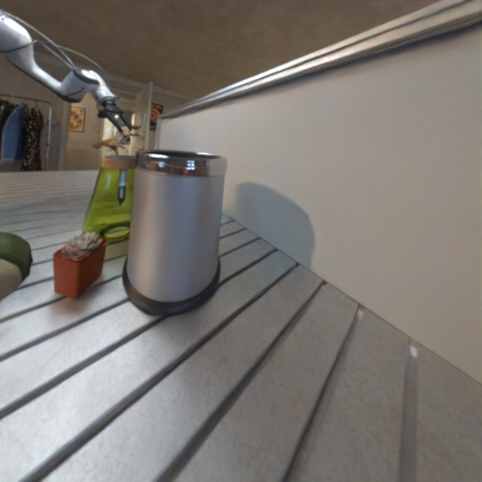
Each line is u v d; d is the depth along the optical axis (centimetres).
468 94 23.2
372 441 16.1
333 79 37.4
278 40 148.2
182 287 27.2
